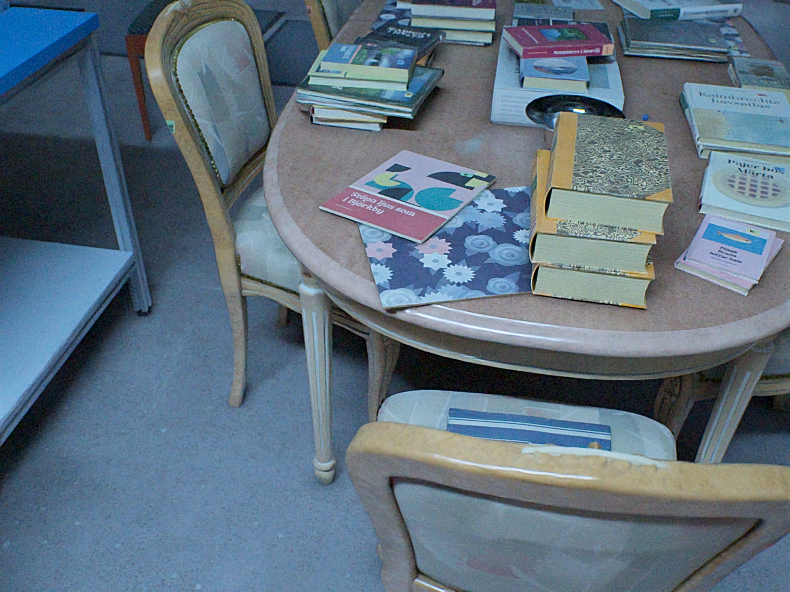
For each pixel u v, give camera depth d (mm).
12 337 1844
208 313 2302
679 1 2182
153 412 1980
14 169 2967
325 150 1488
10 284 2009
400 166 1429
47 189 2853
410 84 1567
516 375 2122
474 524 766
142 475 1819
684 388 1497
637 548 750
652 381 2115
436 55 1904
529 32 1656
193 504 1757
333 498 1781
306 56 3957
